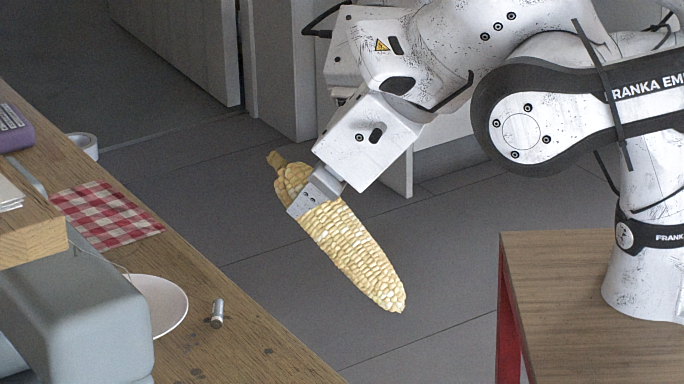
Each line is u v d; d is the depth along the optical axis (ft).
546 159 3.967
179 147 12.935
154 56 14.764
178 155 12.797
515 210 11.795
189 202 12.035
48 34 15.350
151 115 13.533
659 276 6.622
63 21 15.667
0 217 3.458
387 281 4.665
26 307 4.343
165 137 13.118
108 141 13.072
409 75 4.241
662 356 6.443
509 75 3.943
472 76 4.262
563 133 3.917
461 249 11.272
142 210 6.792
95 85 14.163
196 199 12.078
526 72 3.925
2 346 5.114
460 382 9.745
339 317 10.471
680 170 6.407
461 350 10.073
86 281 4.409
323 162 4.576
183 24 13.964
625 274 6.710
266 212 11.857
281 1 12.480
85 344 4.261
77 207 6.832
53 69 14.530
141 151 12.882
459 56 4.244
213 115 13.503
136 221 6.702
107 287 4.376
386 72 4.208
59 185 7.040
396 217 11.737
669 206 6.480
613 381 6.287
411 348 10.108
